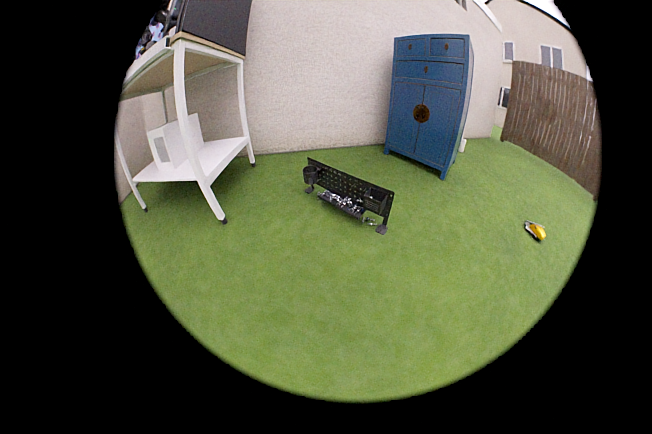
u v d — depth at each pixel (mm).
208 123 793
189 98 625
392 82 997
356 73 1084
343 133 1267
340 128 1239
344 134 1274
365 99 1203
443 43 633
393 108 1058
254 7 566
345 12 826
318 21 806
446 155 836
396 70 940
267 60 815
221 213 419
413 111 940
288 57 863
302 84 988
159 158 272
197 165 314
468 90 748
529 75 1200
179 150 384
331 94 1095
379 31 973
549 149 1057
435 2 924
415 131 971
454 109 726
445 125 797
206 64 451
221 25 294
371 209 491
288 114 1044
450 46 610
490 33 1283
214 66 530
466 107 832
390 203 507
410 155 1050
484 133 2156
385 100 1264
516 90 1586
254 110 930
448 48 624
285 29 755
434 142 882
